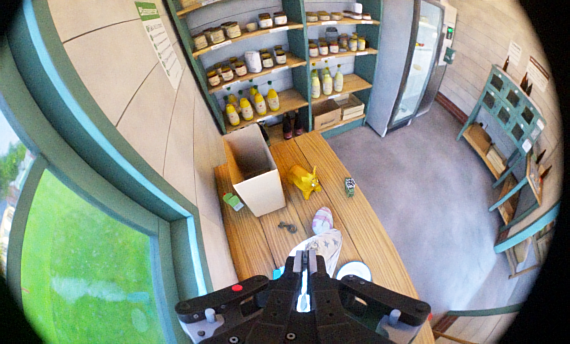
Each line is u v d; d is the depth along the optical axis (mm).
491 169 979
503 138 873
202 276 312
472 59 1036
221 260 476
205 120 1040
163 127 437
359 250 501
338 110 1729
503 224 620
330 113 1721
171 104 543
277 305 61
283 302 63
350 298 72
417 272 909
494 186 924
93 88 174
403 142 1764
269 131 1962
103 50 193
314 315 56
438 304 618
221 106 1612
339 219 589
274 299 65
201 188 584
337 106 1777
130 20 298
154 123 388
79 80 130
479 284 460
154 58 458
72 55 112
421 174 1459
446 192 1239
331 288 74
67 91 109
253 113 1528
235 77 1195
